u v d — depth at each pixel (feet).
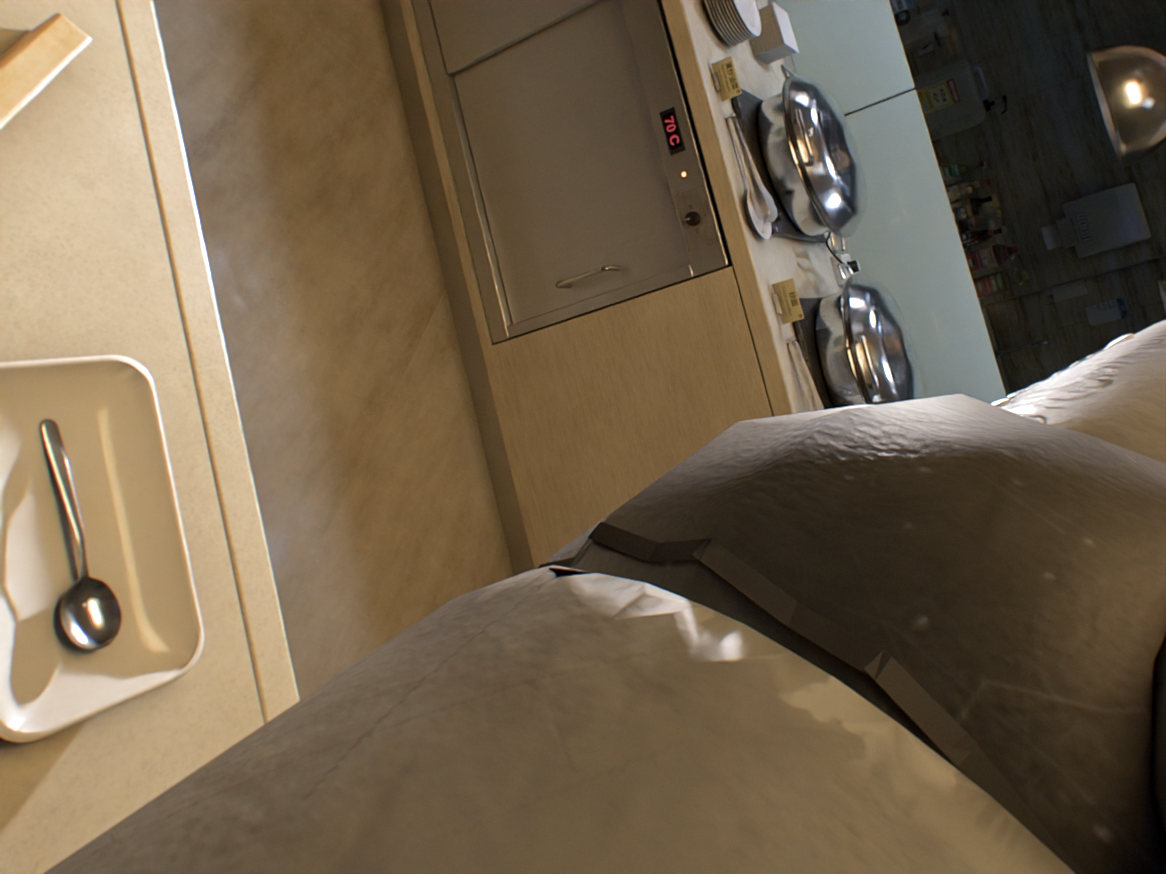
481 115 6.931
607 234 6.478
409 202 7.037
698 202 6.075
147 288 1.894
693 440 6.109
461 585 6.394
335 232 6.249
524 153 6.768
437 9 7.001
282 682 1.921
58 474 1.605
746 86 6.864
